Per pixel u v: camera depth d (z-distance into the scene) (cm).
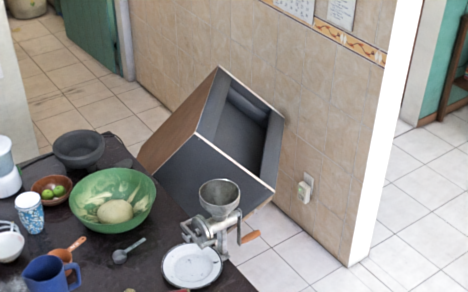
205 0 328.6
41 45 502.0
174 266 191.6
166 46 390.7
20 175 228.7
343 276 300.0
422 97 392.5
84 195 210.8
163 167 256.3
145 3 394.8
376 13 226.4
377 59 234.6
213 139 249.0
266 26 289.1
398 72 240.1
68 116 415.2
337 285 295.3
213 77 280.6
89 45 478.9
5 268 190.8
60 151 227.2
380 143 260.2
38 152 351.7
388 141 263.5
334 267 304.8
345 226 292.6
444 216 336.3
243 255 311.0
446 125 410.2
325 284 295.7
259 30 295.3
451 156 381.7
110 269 190.9
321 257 310.3
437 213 338.3
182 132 262.5
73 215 211.0
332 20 246.7
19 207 194.1
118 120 412.0
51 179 220.4
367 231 296.4
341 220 293.7
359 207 278.6
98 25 449.9
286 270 302.9
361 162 265.0
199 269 190.6
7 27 302.3
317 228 314.6
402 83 246.1
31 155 349.8
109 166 233.7
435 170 370.0
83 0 454.1
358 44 240.4
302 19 263.1
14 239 195.6
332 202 294.7
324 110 274.2
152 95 438.7
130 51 440.7
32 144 346.4
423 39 375.0
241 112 299.8
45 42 506.5
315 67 268.6
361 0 230.5
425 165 374.0
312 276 299.9
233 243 317.9
